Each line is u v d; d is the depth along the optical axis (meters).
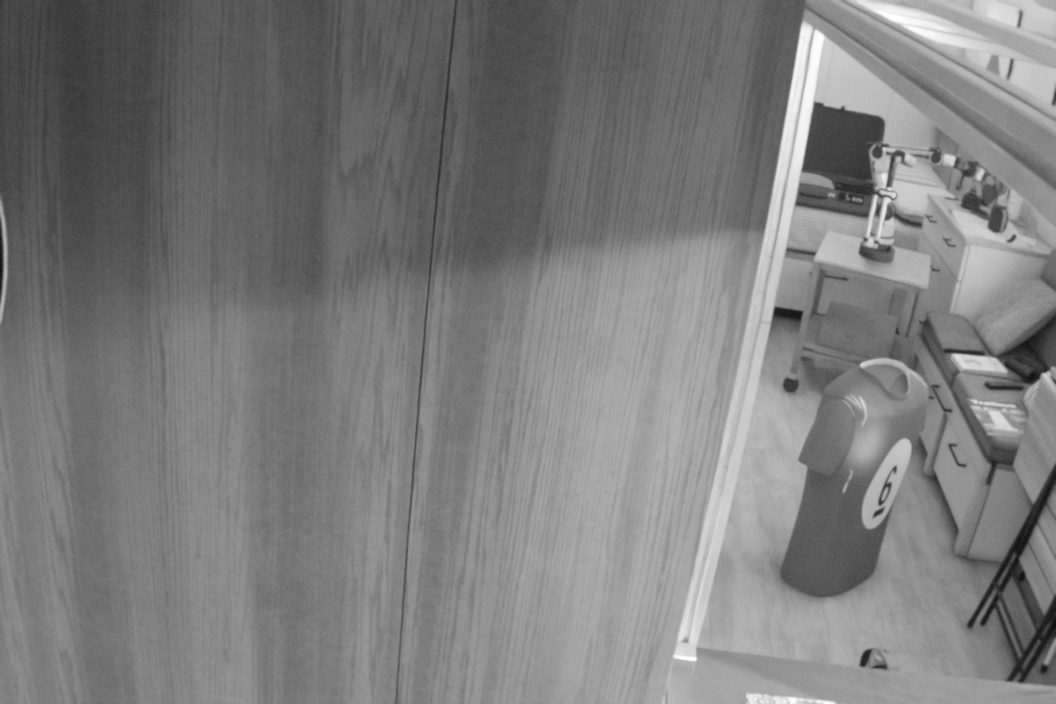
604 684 0.704
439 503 0.666
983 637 3.245
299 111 0.583
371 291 0.618
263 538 0.694
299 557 0.696
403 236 0.603
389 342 0.629
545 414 0.634
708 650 1.766
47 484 0.702
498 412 0.637
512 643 0.700
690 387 0.616
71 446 0.687
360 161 0.590
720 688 1.680
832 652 3.127
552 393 0.628
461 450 0.650
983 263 4.498
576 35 0.549
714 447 0.628
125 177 0.610
